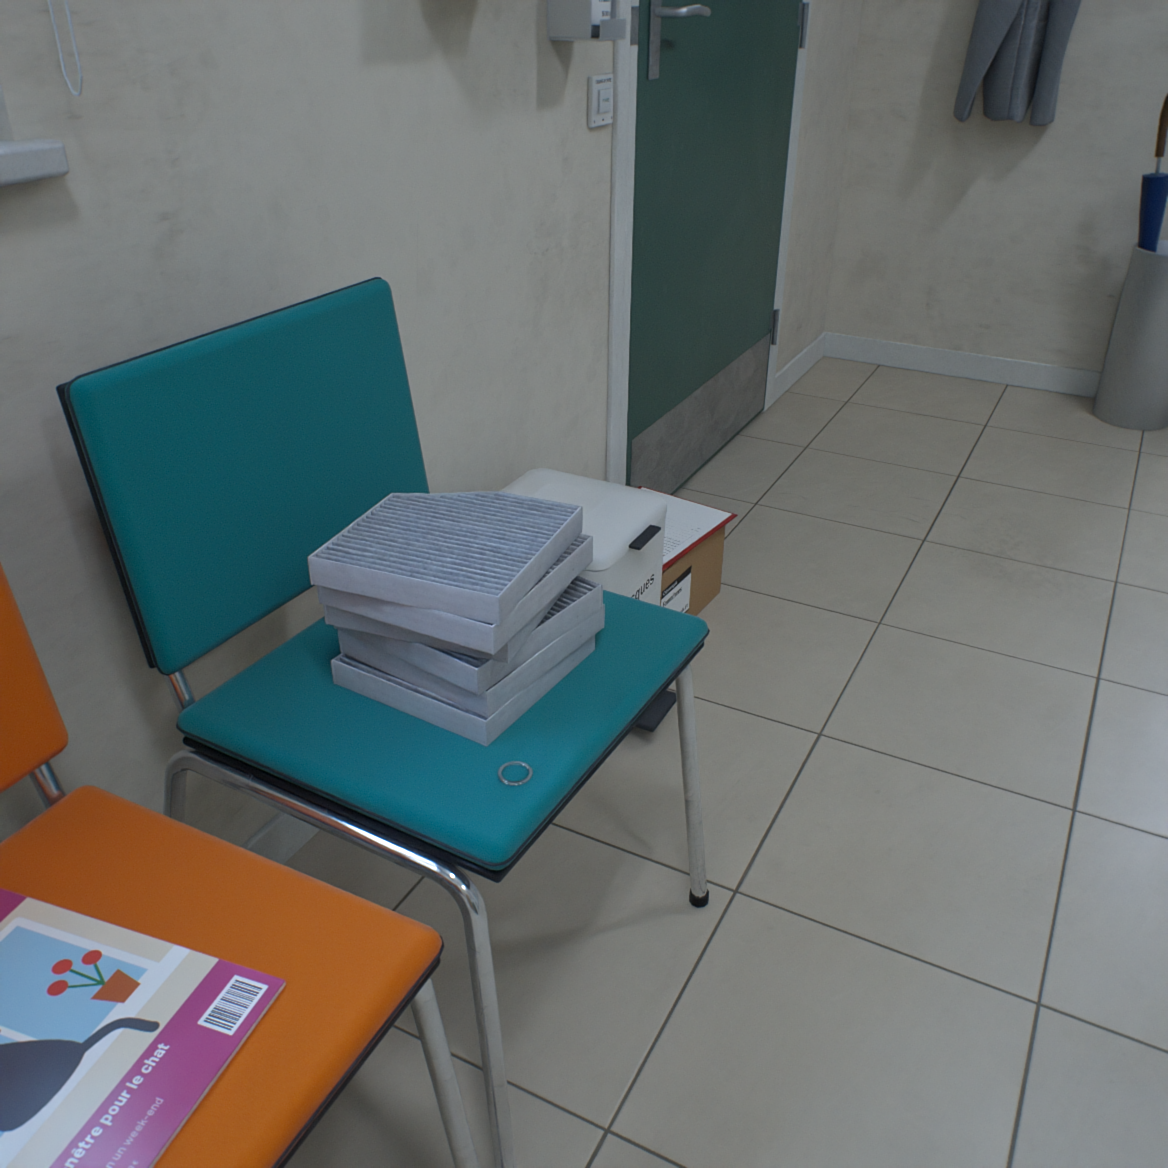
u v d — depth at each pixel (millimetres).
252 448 1098
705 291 2474
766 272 2837
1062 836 1592
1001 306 3259
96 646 1152
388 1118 1194
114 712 1197
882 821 1617
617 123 1903
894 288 3383
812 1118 1197
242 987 775
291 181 1247
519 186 1686
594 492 1708
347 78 1289
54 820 932
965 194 3170
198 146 1118
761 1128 1186
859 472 2747
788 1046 1277
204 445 1046
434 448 1645
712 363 2630
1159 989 1353
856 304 3460
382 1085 1229
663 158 2105
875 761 1740
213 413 1050
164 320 1131
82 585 1117
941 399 3221
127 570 1003
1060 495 2635
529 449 1919
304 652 1164
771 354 3049
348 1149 1162
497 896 1481
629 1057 1263
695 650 1217
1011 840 1584
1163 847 1573
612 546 1580
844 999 1337
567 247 1870
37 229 979
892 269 3361
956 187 3173
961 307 3314
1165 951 1406
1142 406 2980
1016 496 2628
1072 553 2370
